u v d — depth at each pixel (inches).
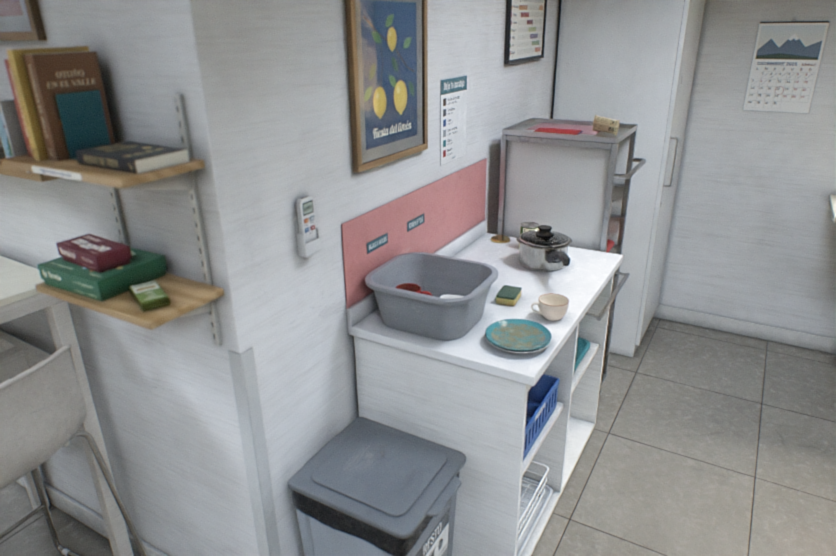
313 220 62.85
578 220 97.31
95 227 63.37
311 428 70.93
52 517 92.83
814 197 126.69
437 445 69.60
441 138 85.53
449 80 84.44
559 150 94.97
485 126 98.09
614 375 127.67
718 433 109.38
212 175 51.63
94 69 52.03
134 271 54.97
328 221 66.47
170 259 58.70
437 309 67.63
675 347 138.17
